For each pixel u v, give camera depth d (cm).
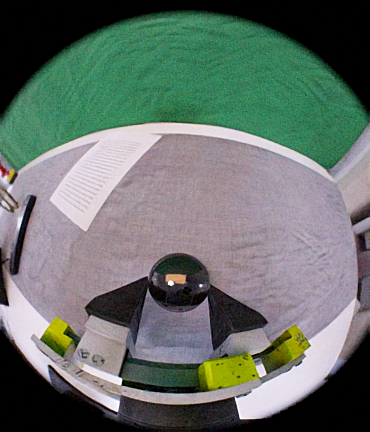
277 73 6.8
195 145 18.9
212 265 12.0
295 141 19.8
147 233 13.0
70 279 10.2
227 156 18.2
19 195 15.1
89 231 12.7
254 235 13.3
